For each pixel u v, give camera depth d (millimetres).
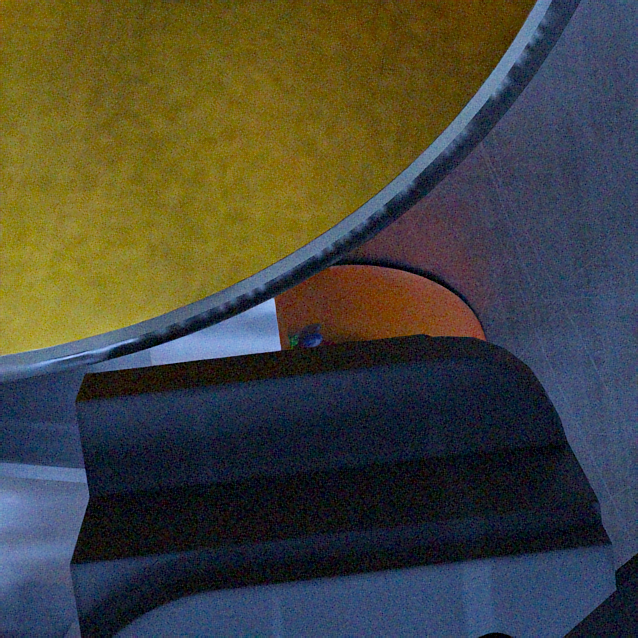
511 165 359
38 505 213
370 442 103
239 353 246
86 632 94
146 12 140
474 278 385
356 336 364
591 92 344
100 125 142
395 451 103
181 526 97
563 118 349
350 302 371
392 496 98
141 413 102
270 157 135
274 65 134
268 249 135
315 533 94
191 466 103
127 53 141
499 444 103
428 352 104
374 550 94
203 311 138
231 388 102
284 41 133
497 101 121
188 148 139
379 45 127
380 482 100
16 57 144
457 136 124
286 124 134
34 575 220
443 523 93
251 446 103
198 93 138
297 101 133
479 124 123
